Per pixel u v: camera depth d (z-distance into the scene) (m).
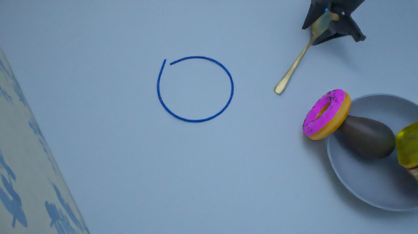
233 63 0.885
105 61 0.882
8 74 0.799
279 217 0.755
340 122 0.737
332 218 0.756
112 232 0.740
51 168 0.708
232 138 0.816
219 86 0.862
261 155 0.802
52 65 0.876
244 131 0.822
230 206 0.762
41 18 0.924
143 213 0.754
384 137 0.743
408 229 0.750
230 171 0.789
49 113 0.831
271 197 0.770
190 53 0.893
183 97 0.850
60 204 0.616
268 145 0.811
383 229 0.749
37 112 0.832
